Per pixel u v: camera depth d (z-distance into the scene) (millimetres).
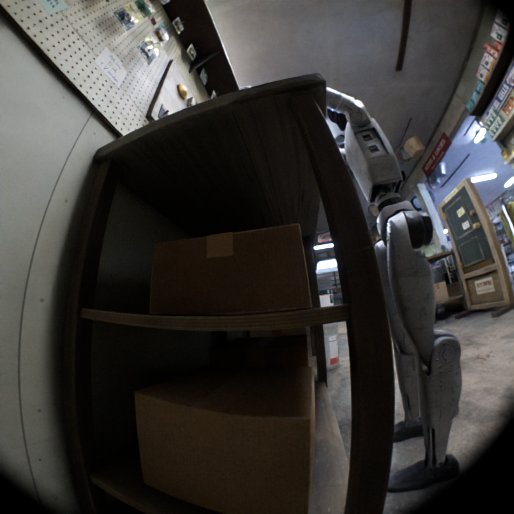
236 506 131
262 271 318
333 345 1328
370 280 183
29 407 171
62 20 287
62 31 296
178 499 151
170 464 187
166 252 379
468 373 463
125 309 472
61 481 129
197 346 768
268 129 400
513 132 897
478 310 1317
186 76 1099
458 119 1744
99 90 447
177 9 876
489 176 3077
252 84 2052
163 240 704
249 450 173
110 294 438
